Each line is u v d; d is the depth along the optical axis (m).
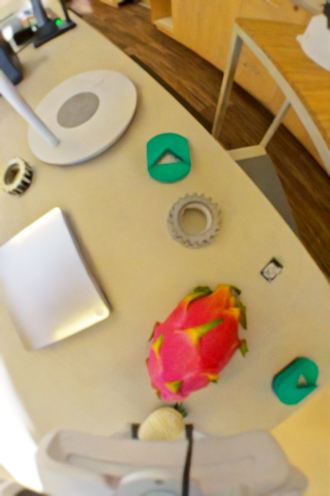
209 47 1.419
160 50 1.731
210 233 0.202
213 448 0.079
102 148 0.245
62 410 0.137
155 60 1.668
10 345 0.165
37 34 0.360
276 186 0.955
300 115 0.330
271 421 0.133
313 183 1.228
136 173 0.247
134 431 0.111
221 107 0.744
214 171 0.247
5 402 0.125
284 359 0.166
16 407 0.125
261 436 0.084
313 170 1.262
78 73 0.324
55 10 0.502
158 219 0.228
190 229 0.223
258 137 1.351
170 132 0.243
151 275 0.206
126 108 0.264
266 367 0.165
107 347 0.177
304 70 0.331
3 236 0.218
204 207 0.220
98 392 0.154
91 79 0.290
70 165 0.253
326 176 1.246
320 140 0.295
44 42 0.383
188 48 1.740
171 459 0.067
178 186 0.241
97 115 0.261
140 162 0.253
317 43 0.318
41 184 0.244
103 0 2.390
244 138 1.347
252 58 1.157
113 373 0.165
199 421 0.140
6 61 0.265
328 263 1.039
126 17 2.090
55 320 0.171
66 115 0.264
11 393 0.134
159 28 1.877
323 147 0.292
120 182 0.244
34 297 0.179
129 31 1.917
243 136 1.352
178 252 0.215
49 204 0.234
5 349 0.161
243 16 0.957
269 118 1.415
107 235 0.221
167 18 1.791
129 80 0.284
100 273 0.206
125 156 0.256
